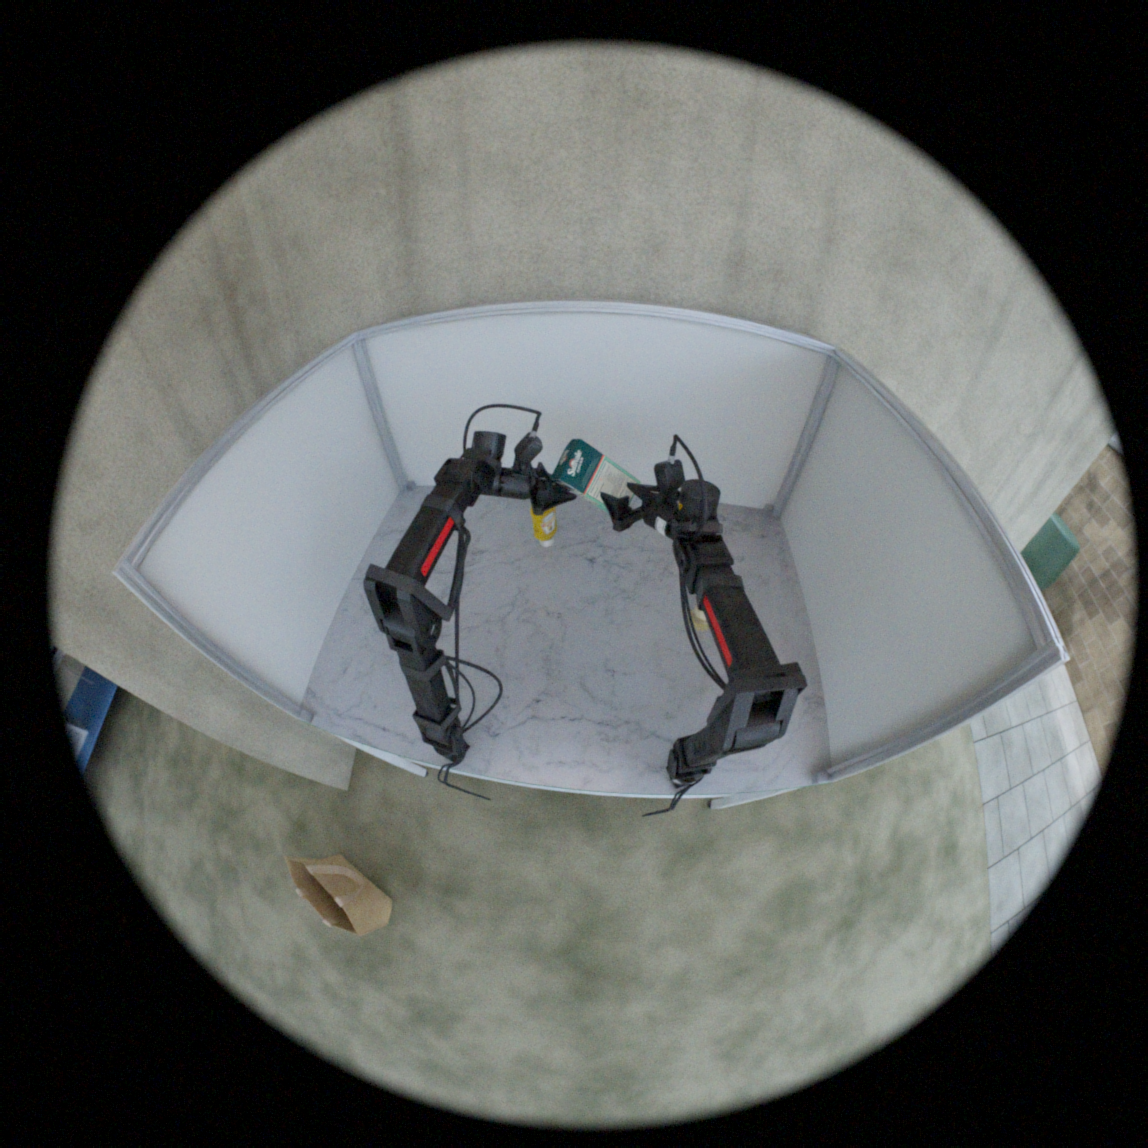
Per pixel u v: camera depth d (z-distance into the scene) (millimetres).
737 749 401
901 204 326
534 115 324
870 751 532
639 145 392
